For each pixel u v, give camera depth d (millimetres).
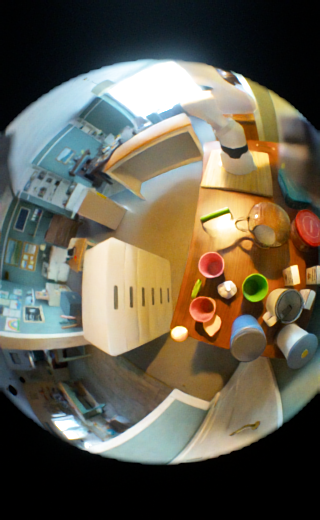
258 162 337
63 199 3106
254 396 231
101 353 1939
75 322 1972
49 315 1859
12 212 1690
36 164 1652
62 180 2751
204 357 1055
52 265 2925
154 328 1043
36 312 1653
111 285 761
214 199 458
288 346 140
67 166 2582
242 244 375
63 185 2929
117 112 1968
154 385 1236
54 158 2067
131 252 976
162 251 1620
